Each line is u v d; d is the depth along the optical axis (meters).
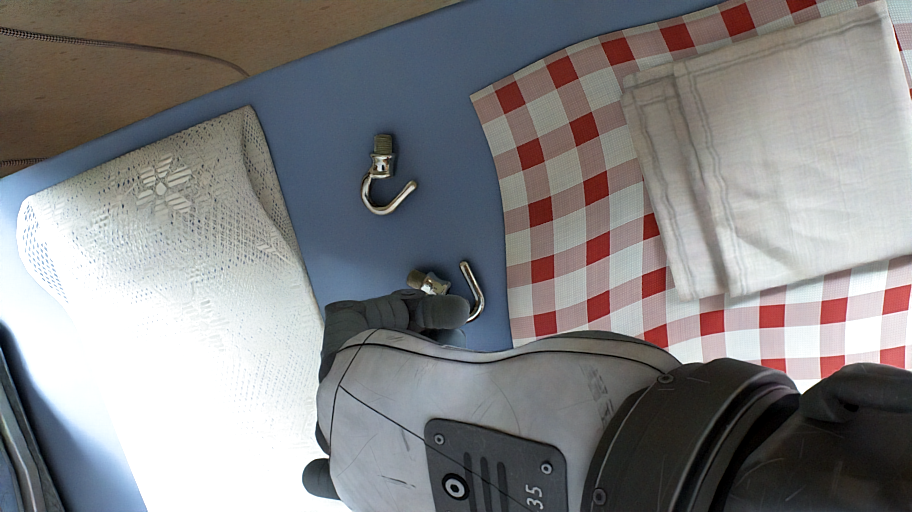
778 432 0.114
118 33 0.675
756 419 0.123
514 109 0.337
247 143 0.394
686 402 0.129
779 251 0.304
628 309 0.339
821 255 0.298
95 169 0.425
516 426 0.155
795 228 0.300
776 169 0.298
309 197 0.389
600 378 0.150
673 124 0.310
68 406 0.506
